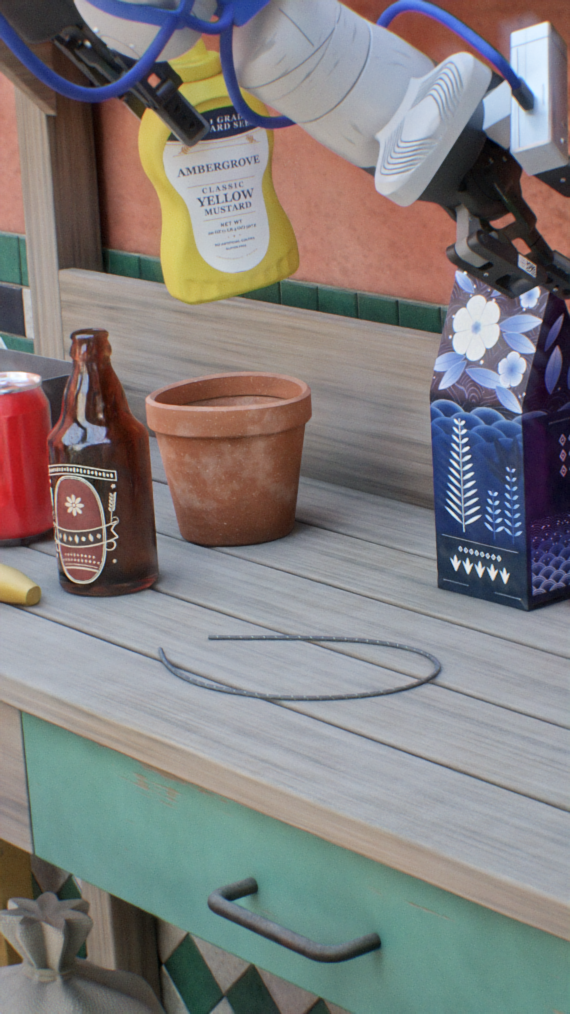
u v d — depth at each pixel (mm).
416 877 1382
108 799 1643
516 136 1482
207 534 1935
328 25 1450
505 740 1513
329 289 2145
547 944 1332
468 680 1618
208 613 1781
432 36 1990
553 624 1715
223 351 2184
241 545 1935
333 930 1480
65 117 2335
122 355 2304
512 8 1915
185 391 1988
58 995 2207
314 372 2093
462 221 1533
